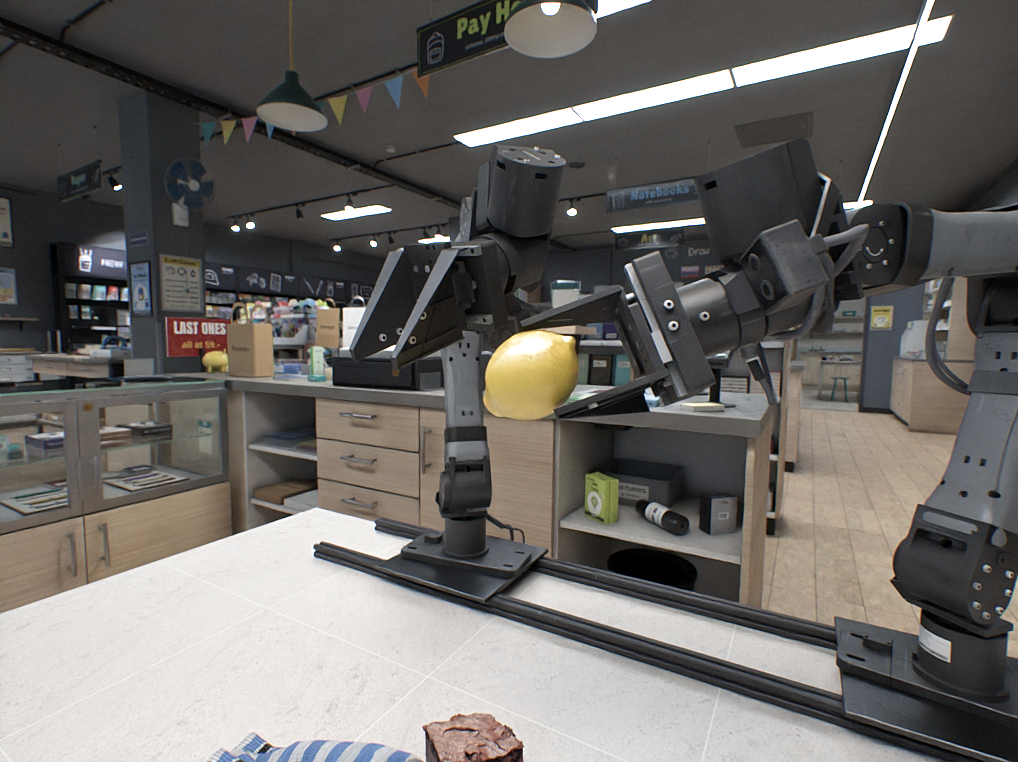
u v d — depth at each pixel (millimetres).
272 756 393
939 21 3048
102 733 457
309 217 8087
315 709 489
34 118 4509
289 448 2132
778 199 336
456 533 742
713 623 645
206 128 4185
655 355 347
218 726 467
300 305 7040
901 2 2897
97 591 714
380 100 4130
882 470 4393
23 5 2978
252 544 881
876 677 496
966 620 465
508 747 401
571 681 532
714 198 352
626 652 572
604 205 7248
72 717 476
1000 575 450
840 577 2368
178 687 518
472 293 412
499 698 506
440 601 693
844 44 3291
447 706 494
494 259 413
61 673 539
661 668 555
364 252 11264
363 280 11545
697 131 4689
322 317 2543
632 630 628
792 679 539
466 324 433
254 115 4422
